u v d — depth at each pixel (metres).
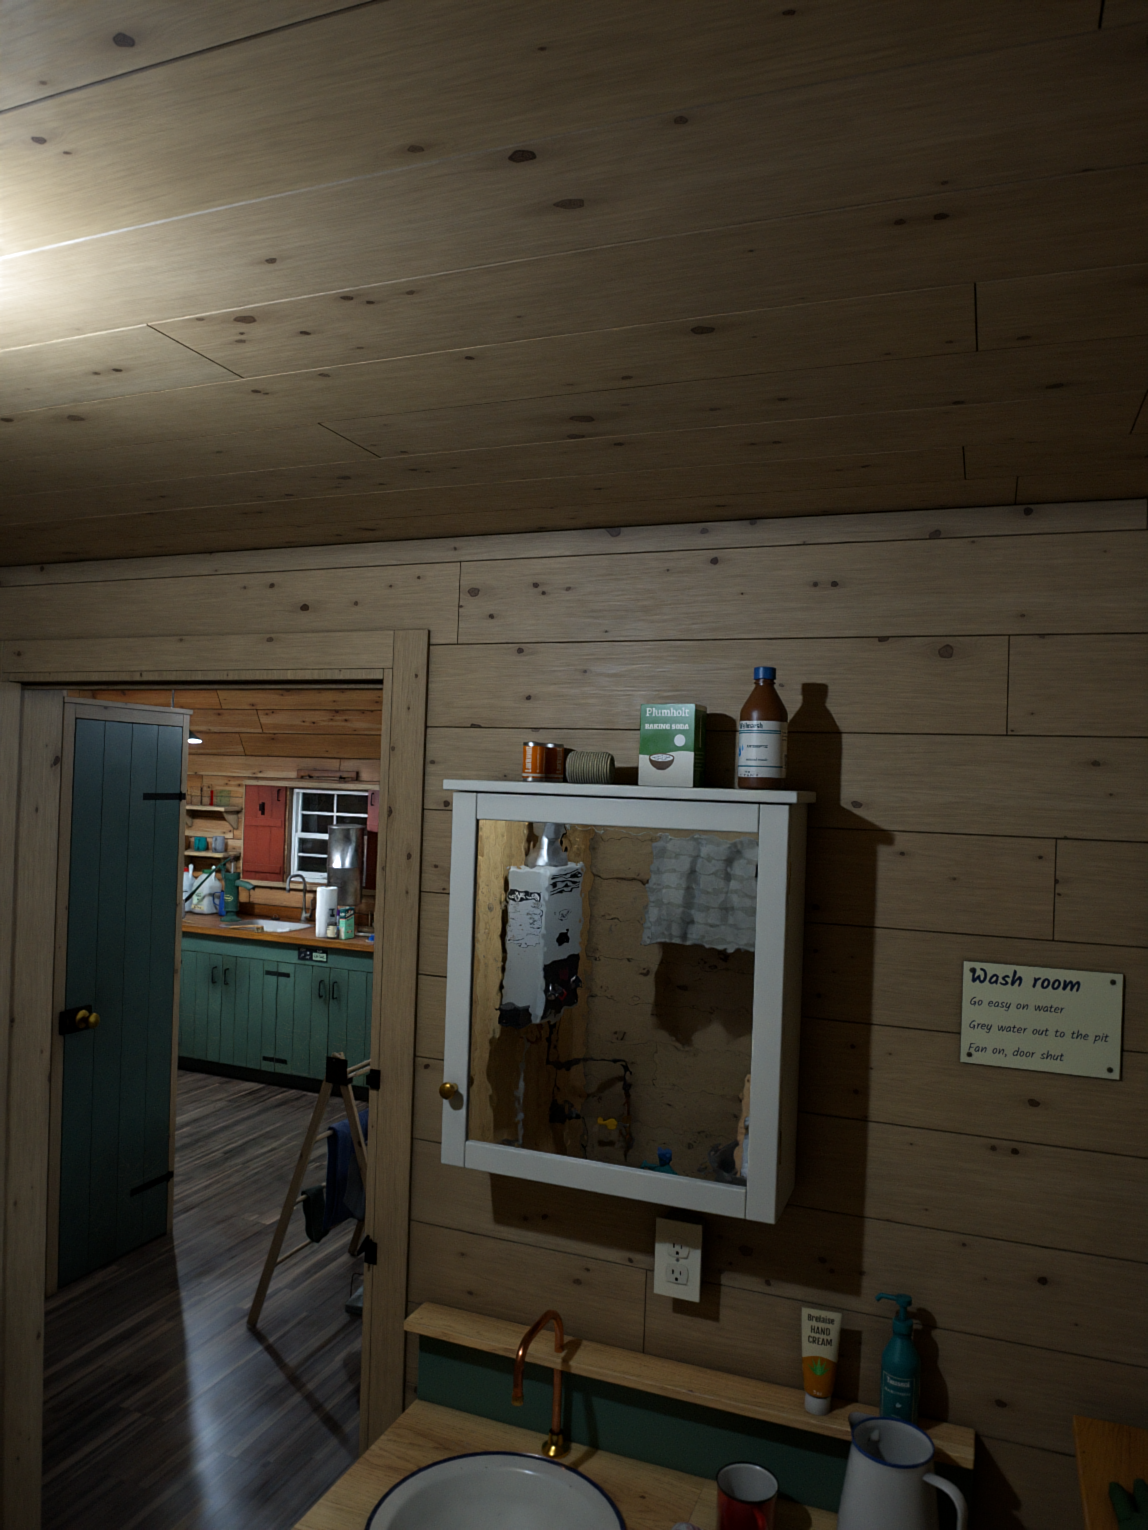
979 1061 1.435
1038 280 0.806
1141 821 1.374
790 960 1.430
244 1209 4.394
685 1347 1.580
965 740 1.457
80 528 1.777
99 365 1.045
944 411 1.098
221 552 1.938
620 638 1.647
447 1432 1.632
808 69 0.577
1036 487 1.356
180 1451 2.793
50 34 0.564
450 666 1.756
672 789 1.439
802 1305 1.518
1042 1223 1.404
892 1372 1.408
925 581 1.482
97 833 3.754
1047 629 1.422
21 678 2.104
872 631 1.507
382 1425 1.757
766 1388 1.513
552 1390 1.631
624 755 1.640
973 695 1.455
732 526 1.586
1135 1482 1.196
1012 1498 1.406
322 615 1.852
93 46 0.573
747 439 1.213
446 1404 1.698
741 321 0.902
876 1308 1.480
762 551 1.568
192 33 0.562
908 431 1.164
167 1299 3.611
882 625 1.502
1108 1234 1.374
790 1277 1.525
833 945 1.516
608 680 1.653
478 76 0.593
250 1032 6.167
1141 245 0.747
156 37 0.565
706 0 0.527
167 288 0.872
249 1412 2.984
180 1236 4.110
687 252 0.787
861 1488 1.294
